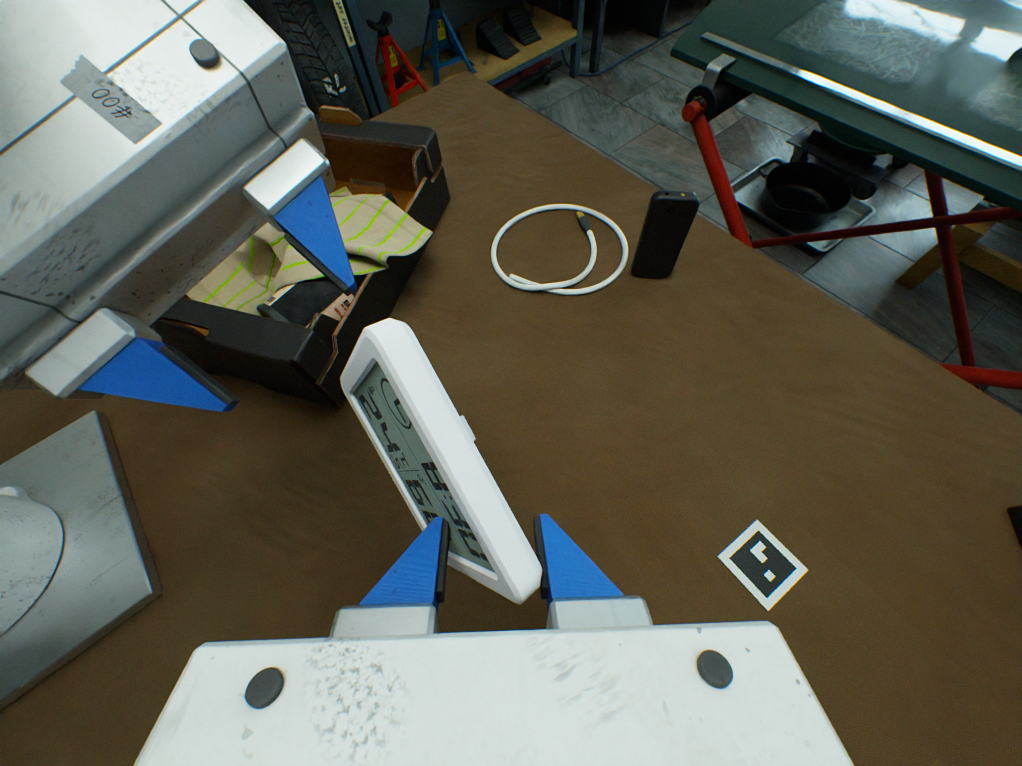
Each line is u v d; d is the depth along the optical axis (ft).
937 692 1.122
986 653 1.152
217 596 1.375
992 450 1.401
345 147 2.100
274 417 1.672
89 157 0.308
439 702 0.238
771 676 0.250
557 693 0.242
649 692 0.243
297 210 0.415
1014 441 1.409
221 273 1.964
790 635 1.205
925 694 1.122
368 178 2.237
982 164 1.718
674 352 1.669
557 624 0.342
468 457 0.347
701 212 5.539
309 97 2.187
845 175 5.652
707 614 1.245
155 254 0.378
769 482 1.408
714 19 2.363
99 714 1.246
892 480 1.381
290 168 0.408
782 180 5.532
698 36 2.335
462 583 1.336
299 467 1.564
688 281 1.829
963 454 1.402
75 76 0.307
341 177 2.290
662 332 1.717
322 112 1.959
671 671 0.252
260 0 1.825
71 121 0.306
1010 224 3.904
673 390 1.593
